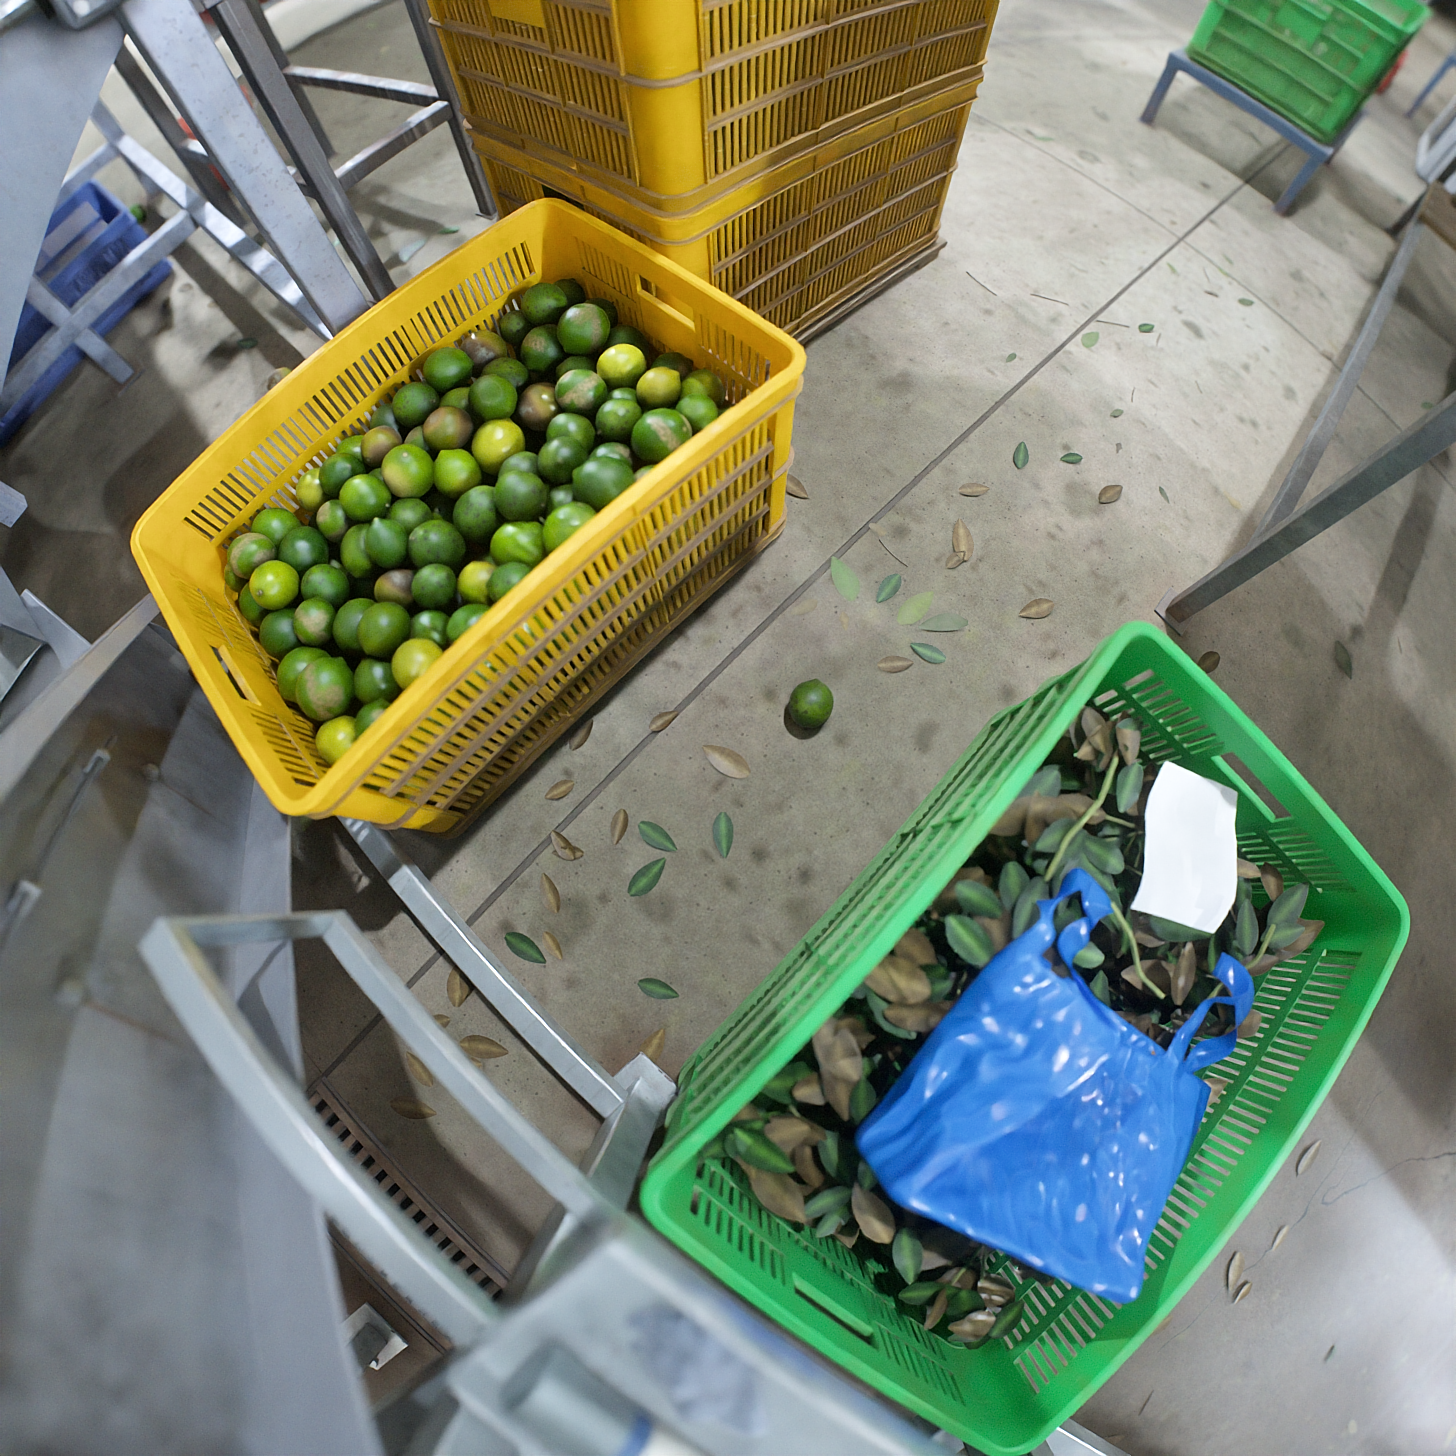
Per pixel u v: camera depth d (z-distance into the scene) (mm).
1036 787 547
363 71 1187
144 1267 169
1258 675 800
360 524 614
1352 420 916
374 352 599
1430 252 1092
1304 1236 624
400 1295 624
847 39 467
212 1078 289
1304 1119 394
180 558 573
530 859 750
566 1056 615
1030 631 810
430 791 606
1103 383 905
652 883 740
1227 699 470
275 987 338
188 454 886
